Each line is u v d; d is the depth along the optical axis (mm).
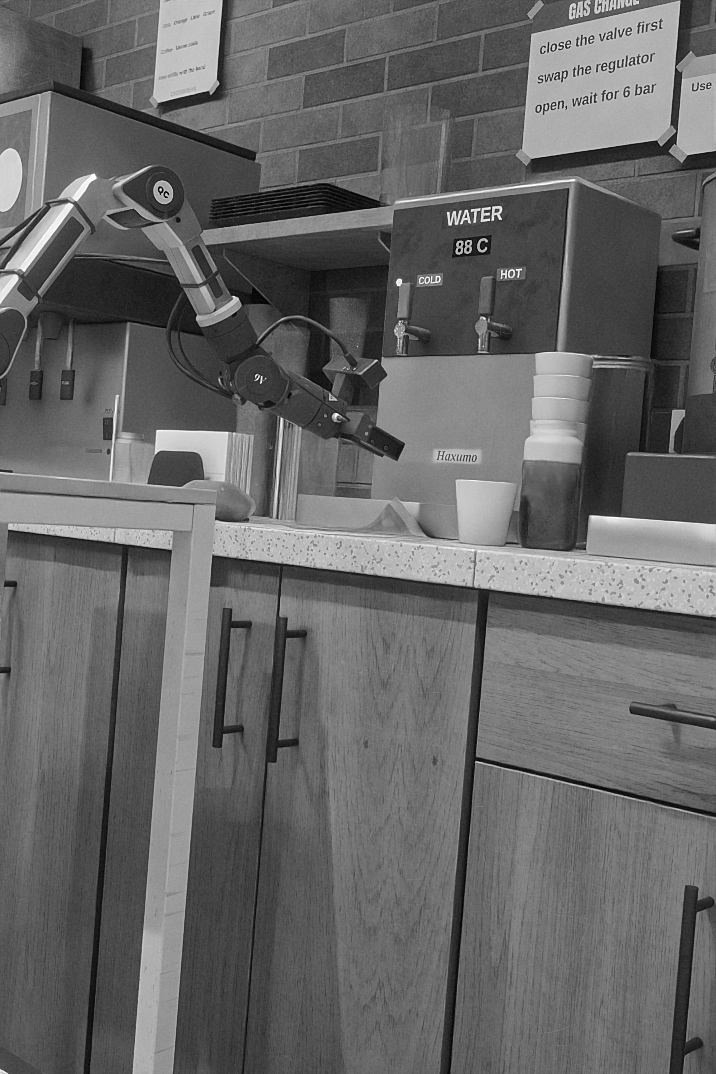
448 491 1919
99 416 2395
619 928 1222
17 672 1900
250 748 1565
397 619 1418
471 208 1903
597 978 1236
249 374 1570
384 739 1424
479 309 1814
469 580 1329
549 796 1279
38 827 1851
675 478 1561
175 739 1380
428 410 1950
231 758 1587
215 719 1544
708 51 2013
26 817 1872
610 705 1237
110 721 1753
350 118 2518
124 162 2316
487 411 1876
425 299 1956
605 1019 1228
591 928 1242
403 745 1406
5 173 2273
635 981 1208
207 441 1866
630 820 1218
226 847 1587
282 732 1530
